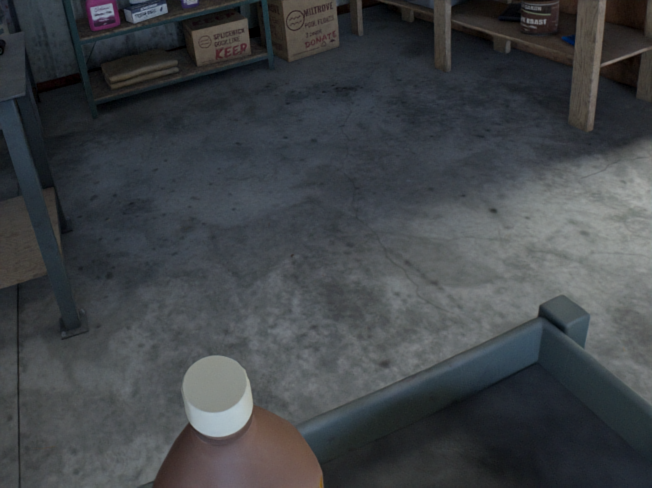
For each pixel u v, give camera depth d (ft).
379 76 9.784
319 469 0.996
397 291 5.109
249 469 0.896
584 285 4.684
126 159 8.611
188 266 6.016
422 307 4.870
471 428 1.426
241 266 5.860
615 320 4.276
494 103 8.086
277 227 6.368
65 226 7.072
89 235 6.889
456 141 7.332
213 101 10.102
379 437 1.465
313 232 6.162
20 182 4.797
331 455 1.435
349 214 6.337
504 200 6.007
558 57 8.853
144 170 8.187
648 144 6.368
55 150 9.362
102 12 10.079
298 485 0.942
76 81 12.496
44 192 6.745
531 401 1.456
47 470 4.049
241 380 0.905
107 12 10.094
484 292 4.874
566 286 4.722
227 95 10.242
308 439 1.388
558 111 7.510
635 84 7.618
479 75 9.058
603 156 6.351
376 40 11.505
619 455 1.261
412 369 4.301
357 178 6.983
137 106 10.526
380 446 1.436
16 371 5.028
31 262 5.473
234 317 5.203
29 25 11.921
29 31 11.957
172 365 4.803
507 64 9.241
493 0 9.657
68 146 9.419
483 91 8.507
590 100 6.741
